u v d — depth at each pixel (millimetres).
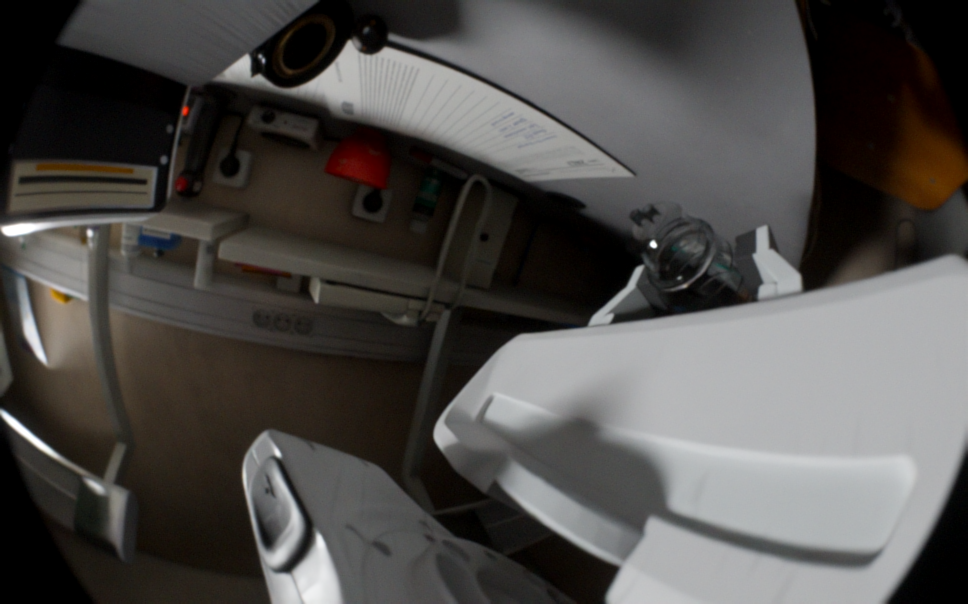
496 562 68
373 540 55
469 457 84
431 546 57
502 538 489
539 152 277
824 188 553
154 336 354
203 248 324
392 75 178
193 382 433
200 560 451
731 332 51
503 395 121
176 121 66
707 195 200
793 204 123
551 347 120
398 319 476
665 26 67
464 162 437
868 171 177
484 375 147
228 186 391
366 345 593
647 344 74
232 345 478
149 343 346
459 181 604
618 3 66
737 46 54
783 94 58
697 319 64
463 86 178
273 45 74
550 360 112
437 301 478
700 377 52
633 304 120
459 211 419
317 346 536
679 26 63
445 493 997
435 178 534
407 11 102
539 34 104
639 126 156
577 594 1038
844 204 478
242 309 431
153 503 339
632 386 68
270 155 419
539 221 762
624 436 60
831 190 525
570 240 878
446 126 279
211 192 373
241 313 431
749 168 126
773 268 57
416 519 85
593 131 192
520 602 57
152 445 358
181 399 416
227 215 333
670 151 167
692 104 106
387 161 390
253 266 314
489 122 237
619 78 117
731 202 185
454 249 586
